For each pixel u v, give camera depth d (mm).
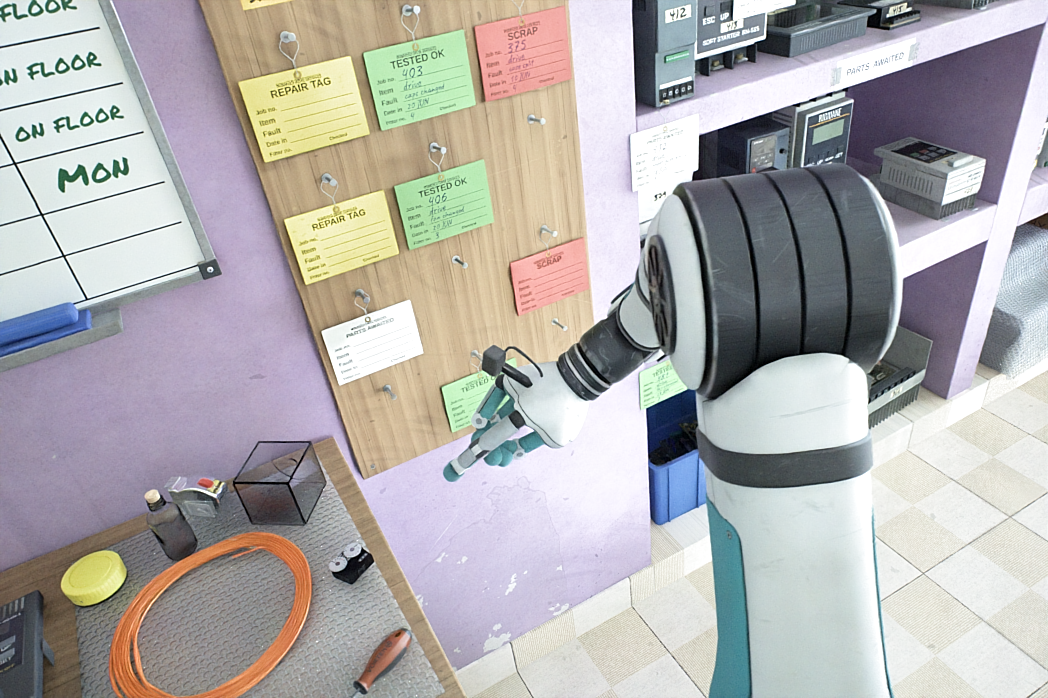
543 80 995
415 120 936
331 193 936
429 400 1163
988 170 1707
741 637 353
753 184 326
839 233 308
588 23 1017
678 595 1758
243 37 809
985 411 2141
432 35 905
